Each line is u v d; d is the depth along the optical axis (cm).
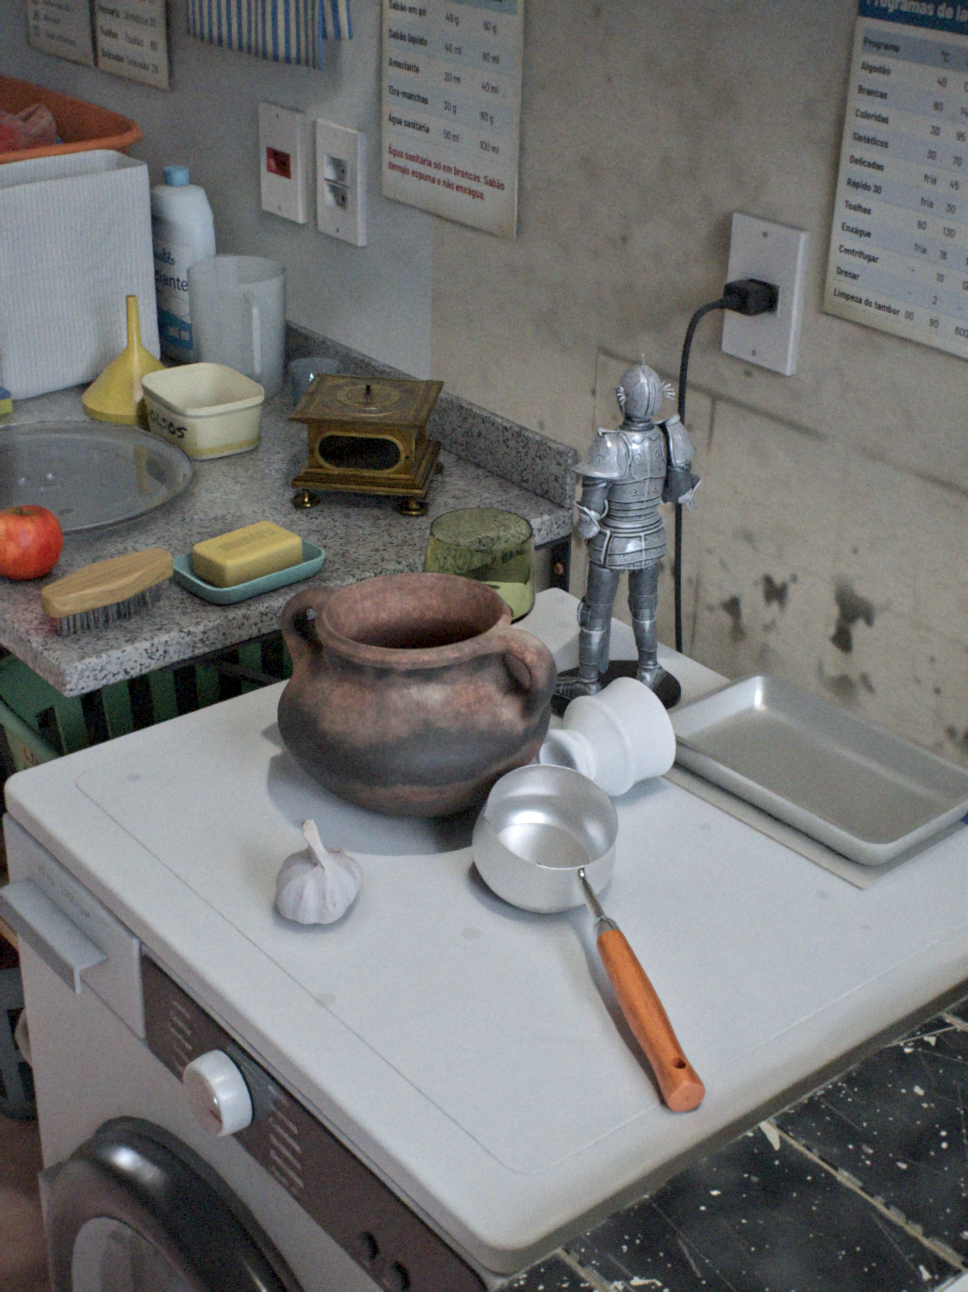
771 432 154.9
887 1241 93.5
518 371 179.3
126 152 213.6
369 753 125.4
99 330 204.1
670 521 167.9
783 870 129.6
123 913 125.6
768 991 117.5
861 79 137.0
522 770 126.1
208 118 210.9
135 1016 128.9
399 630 138.5
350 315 199.4
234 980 117.5
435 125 177.8
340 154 190.7
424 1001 115.8
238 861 129.1
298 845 131.0
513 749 127.8
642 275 162.0
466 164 175.7
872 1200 96.2
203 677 204.3
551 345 174.4
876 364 144.1
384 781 125.5
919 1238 93.7
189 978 119.8
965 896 127.3
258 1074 115.2
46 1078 149.2
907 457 144.3
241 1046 116.5
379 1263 109.1
